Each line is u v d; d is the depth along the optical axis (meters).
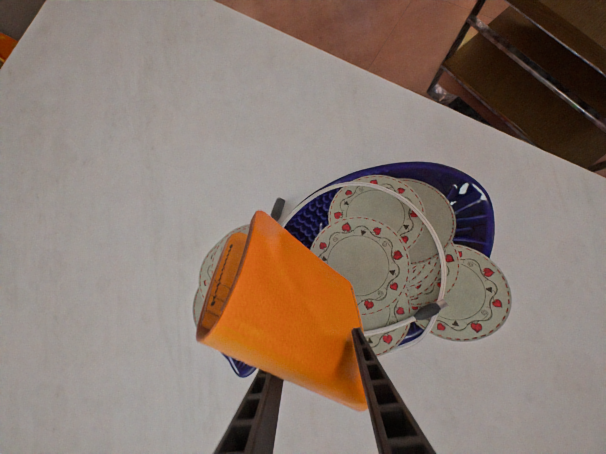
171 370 0.312
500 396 0.260
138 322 0.326
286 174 0.321
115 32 0.386
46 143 0.380
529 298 0.266
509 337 0.265
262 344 0.092
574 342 0.256
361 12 1.116
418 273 0.234
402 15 1.087
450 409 0.265
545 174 0.278
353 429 0.276
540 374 0.257
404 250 0.227
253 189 0.325
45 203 0.368
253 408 0.097
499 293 0.229
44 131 0.384
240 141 0.335
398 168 0.270
